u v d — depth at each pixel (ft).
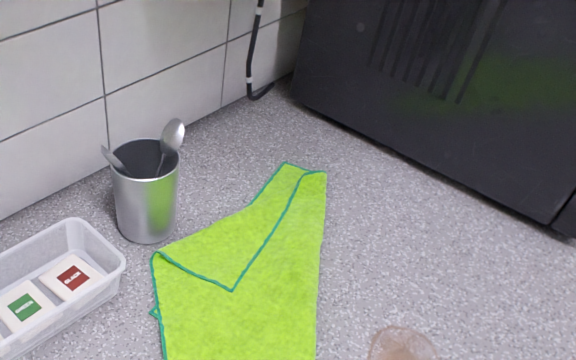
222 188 2.107
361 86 2.154
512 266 1.788
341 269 1.798
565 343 1.576
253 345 1.583
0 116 1.735
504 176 1.882
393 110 2.095
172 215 1.851
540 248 1.842
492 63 1.737
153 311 1.687
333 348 1.583
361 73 2.126
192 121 2.410
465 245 1.861
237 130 2.383
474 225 1.928
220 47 2.249
